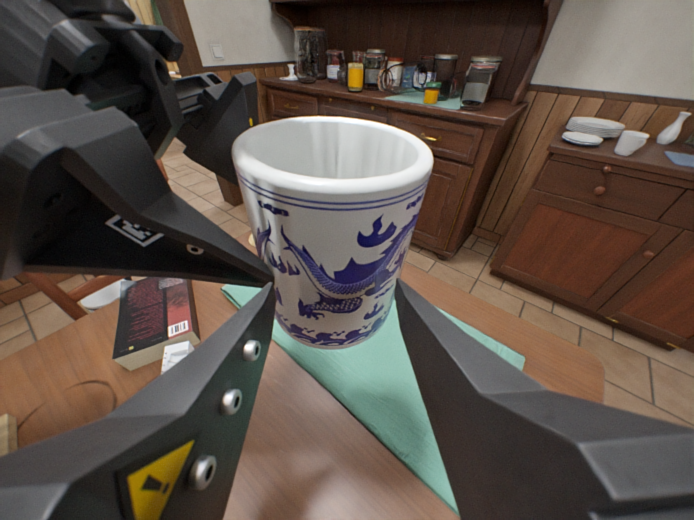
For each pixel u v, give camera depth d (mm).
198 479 55
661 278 1113
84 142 59
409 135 122
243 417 80
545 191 1204
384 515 292
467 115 1171
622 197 1051
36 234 76
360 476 317
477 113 1155
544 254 1355
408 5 1494
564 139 1157
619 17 1092
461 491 70
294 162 142
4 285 1361
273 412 368
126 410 54
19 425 349
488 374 62
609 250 1175
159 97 100
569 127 1219
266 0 1769
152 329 423
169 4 1402
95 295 1112
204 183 2562
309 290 113
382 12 1593
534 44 1266
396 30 1596
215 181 2602
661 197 984
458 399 66
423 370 86
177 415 52
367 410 366
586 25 1156
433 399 81
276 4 1692
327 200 82
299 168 146
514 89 1399
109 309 496
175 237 88
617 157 993
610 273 1218
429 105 1265
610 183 1052
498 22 1304
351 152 146
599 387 405
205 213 2145
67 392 382
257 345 80
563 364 433
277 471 319
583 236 1208
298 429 353
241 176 92
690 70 1053
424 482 314
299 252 99
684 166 936
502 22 1295
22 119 57
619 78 1175
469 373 62
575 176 1108
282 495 303
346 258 100
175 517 52
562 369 426
